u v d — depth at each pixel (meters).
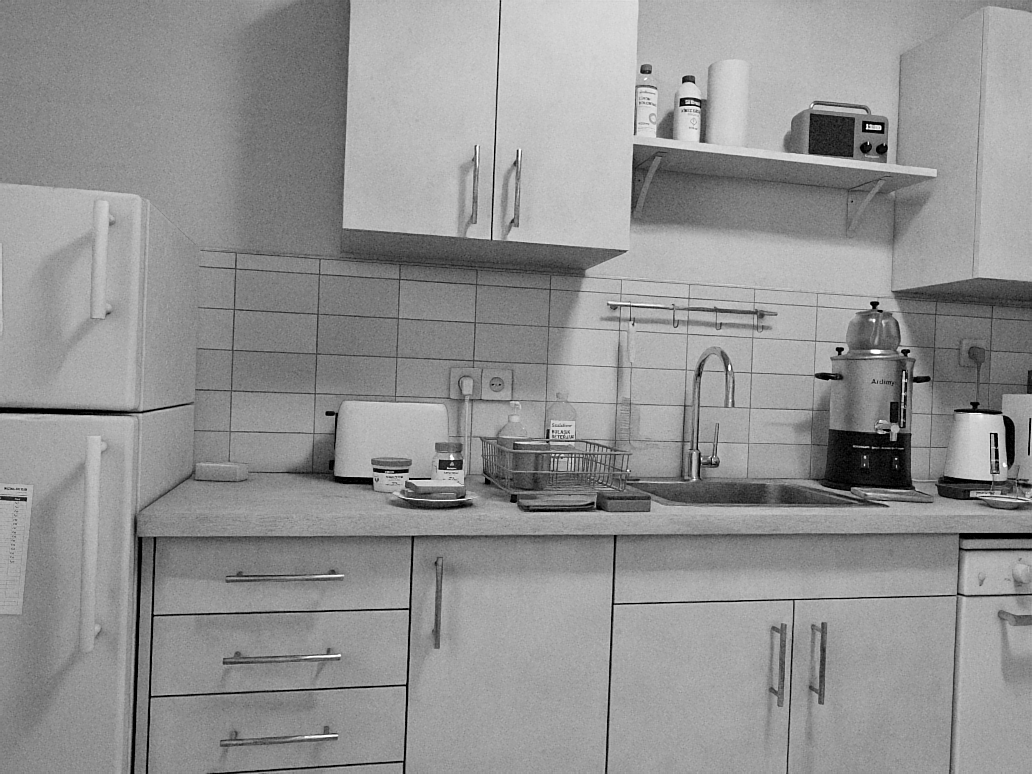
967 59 2.118
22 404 1.293
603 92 1.830
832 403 2.148
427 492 1.527
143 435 1.407
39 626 1.301
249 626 1.440
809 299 2.317
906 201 2.327
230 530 1.393
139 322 1.349
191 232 1.952
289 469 2.005
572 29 1.812
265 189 1.988
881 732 1.730
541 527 1.515
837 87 2.333
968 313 2.436
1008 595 1.787
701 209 2.245
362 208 1.716
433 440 1.874
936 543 1.754
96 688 1.321
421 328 2.072
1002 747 1.785
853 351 2.124
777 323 2.295
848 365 2.091
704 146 2.026
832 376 2.111
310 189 2.012
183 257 1.708
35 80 1.872
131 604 1.365
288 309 1.999
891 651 1.733
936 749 1.762
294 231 2.005
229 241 1.972
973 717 1.767
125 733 1.356
